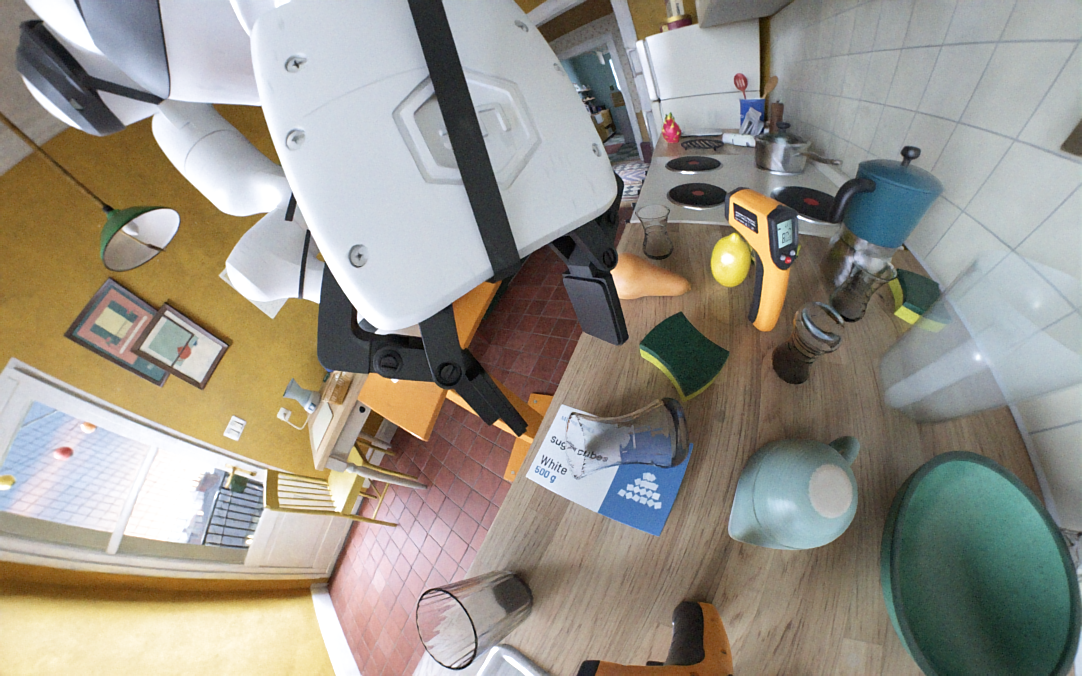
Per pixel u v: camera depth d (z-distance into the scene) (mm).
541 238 66
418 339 83
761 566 99
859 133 165
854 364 137
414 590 827
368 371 66
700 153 589
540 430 272
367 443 1335
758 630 68
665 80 688
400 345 71
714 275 264
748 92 540
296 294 236
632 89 2171
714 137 674
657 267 287
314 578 860
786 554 94
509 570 179
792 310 209
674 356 229
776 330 209
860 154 183
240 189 129
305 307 1020
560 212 66
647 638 99
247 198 145
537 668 100
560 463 196
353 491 934
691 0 488
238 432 649
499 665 107
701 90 650
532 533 200
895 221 83
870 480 82
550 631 126
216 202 114
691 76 614
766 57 386
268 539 670
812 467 89
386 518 1204
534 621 136
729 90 581
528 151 53
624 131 4078
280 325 889
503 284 2104
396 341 74
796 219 127
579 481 180
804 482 87
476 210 51
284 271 199
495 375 1601
